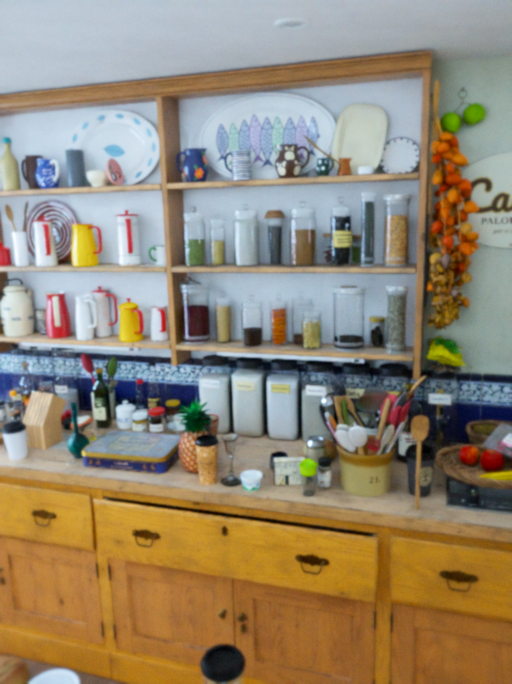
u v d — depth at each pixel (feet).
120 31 5.418
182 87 7.363
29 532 7.650
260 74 6.962
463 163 6.710
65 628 7.932
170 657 7.487
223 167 7.882
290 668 6.975
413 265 7.296
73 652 7.923
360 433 6.079
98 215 8.755
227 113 7.765
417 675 6.519
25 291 9.433
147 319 8.872
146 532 6.962
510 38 6.028
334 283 7.901
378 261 7.667
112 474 7.175
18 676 3.893
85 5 4.714
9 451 7.654
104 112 8.287
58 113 8.604
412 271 7.057
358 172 7.065
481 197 7.125
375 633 6.531
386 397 6.793
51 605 7.965
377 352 7.480
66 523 7.430
